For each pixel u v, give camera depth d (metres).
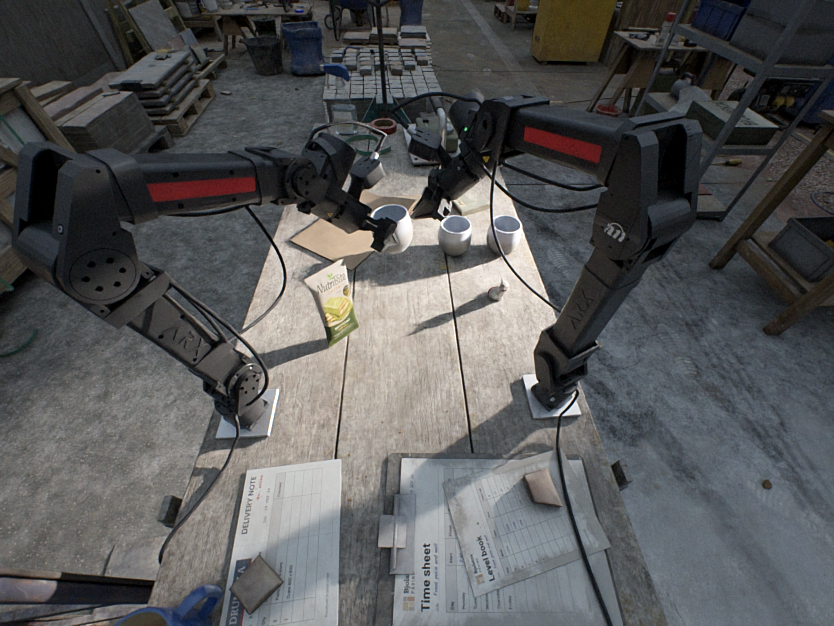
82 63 3.516
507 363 0.693
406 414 0.620
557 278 1.981
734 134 1.966
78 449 1.316
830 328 1.795
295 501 0.525
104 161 0.289
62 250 0.271
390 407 0.628
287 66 4.267
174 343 0.403
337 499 0.528
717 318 1.819
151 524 1.167
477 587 0.462
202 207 0.370
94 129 2.220
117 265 0.306
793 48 1.651
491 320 0.762
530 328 0.751
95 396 1.455
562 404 0.612
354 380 0.661
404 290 0.813
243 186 0.402
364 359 0.691
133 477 1.259
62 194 0.265
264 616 0.440
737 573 1.119
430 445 0.586
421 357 0.697
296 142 2.968
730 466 1.337
